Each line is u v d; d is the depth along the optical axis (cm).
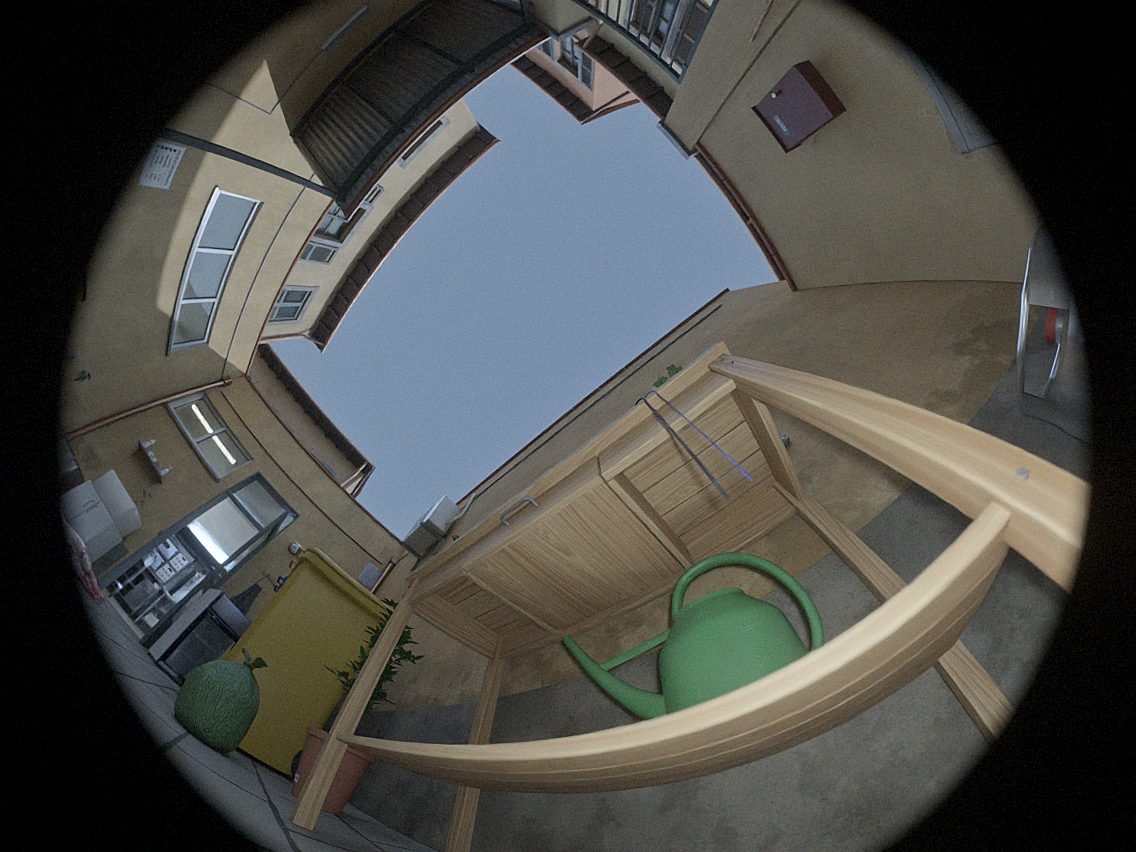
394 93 129.4
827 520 50.1
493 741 64.3
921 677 20.7
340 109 133.1
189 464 213.1
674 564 67.0
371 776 68.2
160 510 156.4
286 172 99.2
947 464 12.1
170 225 91.4
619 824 30.5
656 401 61.5
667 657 33.7
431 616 81.6
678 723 14.8
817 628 26.4
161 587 201.2
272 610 84.8
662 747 15.7
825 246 117.5
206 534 310.2
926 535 34.8
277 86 79.1
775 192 119.1
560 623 77.6
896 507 43.9
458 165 486.3
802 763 24.3
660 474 68.6
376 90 127.5
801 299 153.7
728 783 28.7
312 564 113.9
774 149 94.6
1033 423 21.2
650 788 35.0
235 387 322.6
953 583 8.8
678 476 68.8
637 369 303.0
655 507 72.5
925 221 54.8
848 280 118.9
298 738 58.1
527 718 66.6
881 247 84.3
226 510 370.3
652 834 26.2
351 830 25.7
